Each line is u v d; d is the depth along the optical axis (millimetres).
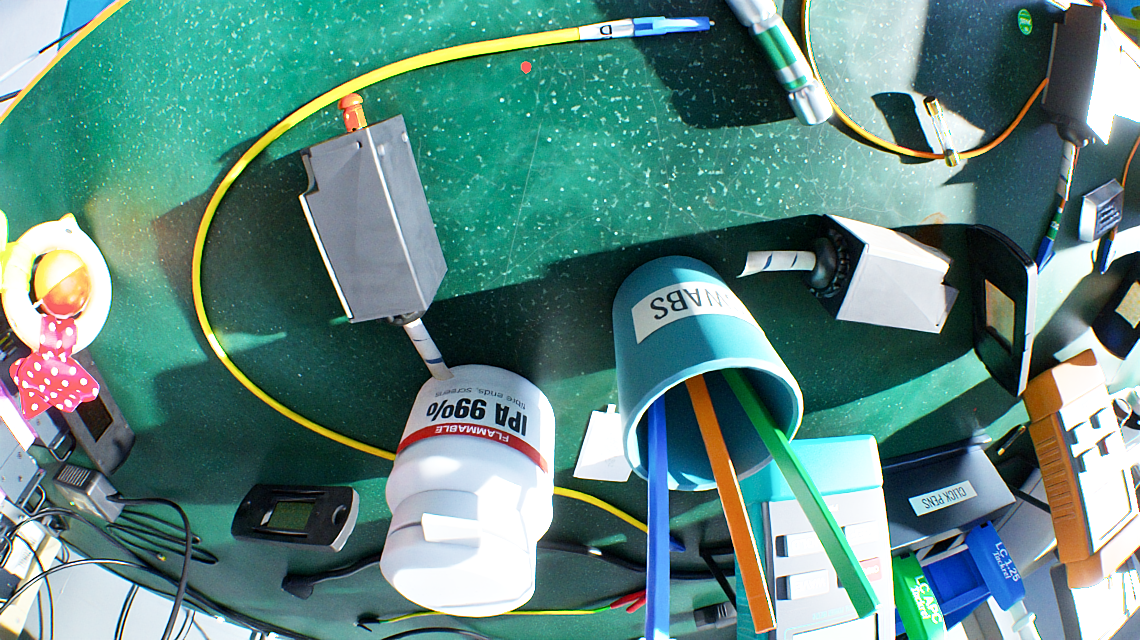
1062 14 87
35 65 482
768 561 177
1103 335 176
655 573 102
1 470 138
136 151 131
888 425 227
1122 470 136
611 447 225
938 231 158
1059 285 171
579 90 135
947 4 104
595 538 276
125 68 109
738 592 194
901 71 123
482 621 367
